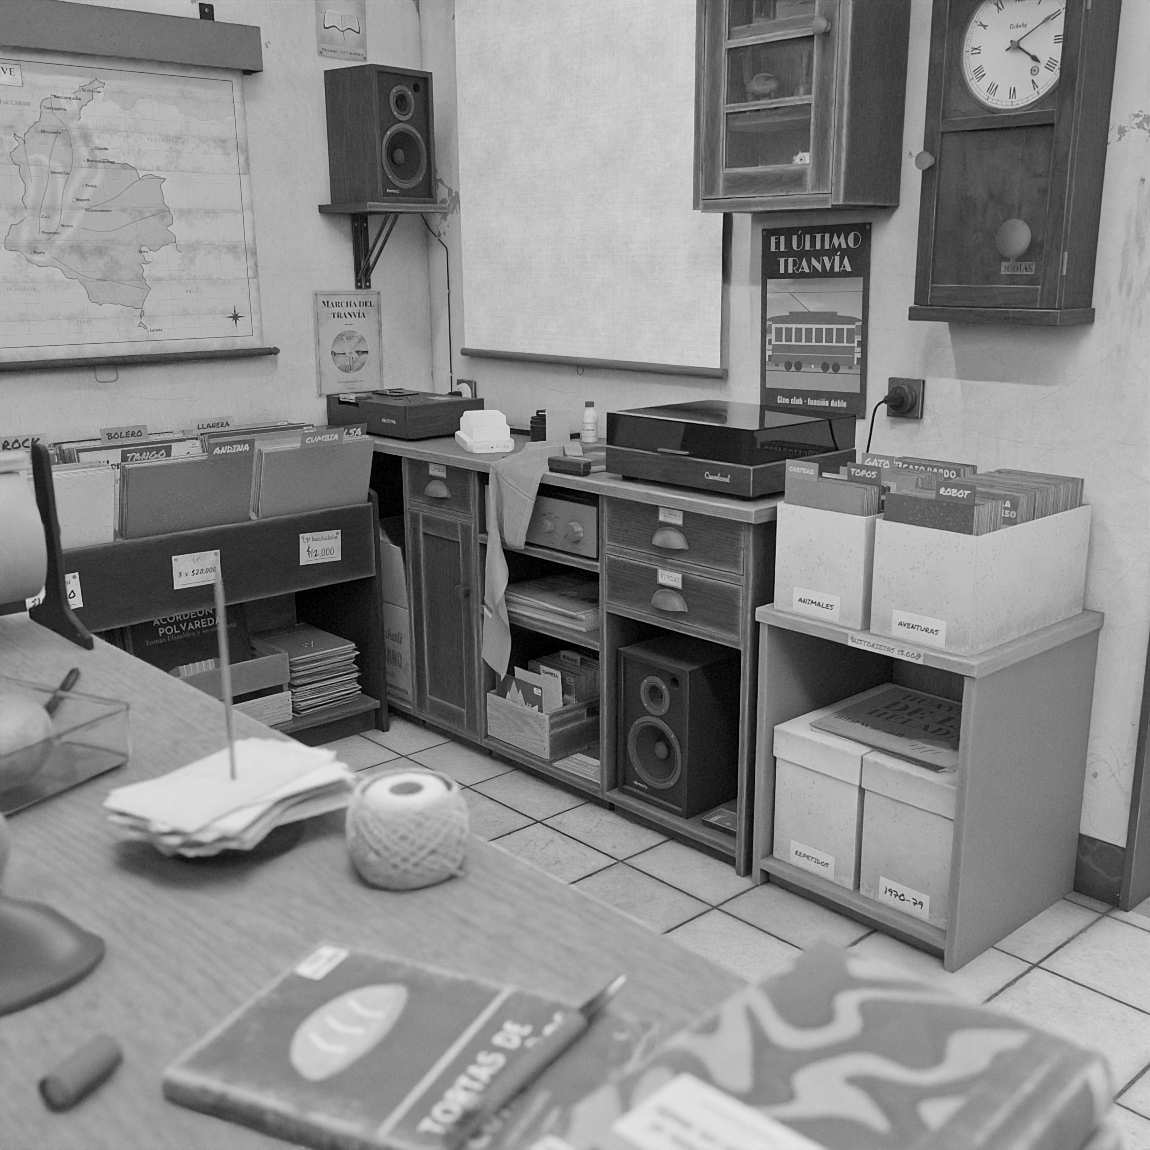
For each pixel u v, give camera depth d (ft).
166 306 11.236
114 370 11.129
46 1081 1.903
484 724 11.172
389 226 12.748
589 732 10.940
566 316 11.588
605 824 9.978
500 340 12.337
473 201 12.250
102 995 2.198
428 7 12.436
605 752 9.998
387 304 12.896
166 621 10.972
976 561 7.332
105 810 2.927
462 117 12.148
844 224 9.346
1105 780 8.606
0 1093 1.946
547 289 11.711
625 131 10.667
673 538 8.945
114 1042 1.978
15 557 3.950
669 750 9.780
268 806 2.634
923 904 8.094
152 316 11.167
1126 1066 7.008
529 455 10.214
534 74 11.350
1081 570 8.265
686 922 8.515
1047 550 7.897
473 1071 1.904
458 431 11.452
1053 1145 1.466
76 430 11.000
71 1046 2.058
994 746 7.733
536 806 10.311
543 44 11.203
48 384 10.771
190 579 10.304
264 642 11.404
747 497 8.646
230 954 2.322
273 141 11.748
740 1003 1.700
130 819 2.593
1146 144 7.698
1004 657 7.571
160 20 10.635
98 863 2.673
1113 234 7.933
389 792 2.611
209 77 11.165
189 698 3.661
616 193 10.870
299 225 12.077
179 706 3.597
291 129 11.847
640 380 11.185
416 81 11.830
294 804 2.734
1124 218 7.867
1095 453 8.259
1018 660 7.698
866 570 7.950
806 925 8.470
